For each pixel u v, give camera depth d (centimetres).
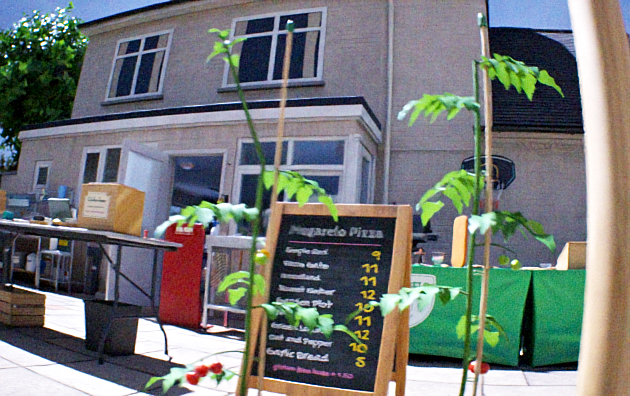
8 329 281.5
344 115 569.1
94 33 901.0
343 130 573.8
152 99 813.7
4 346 230.7
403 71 683.5
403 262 171.3
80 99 884.2
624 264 23.7
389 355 157.5
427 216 118.8
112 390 197.0
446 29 673.4
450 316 353.8
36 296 313.9
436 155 651.5
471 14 665.0
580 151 586.3
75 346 277.5
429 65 672.7
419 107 94.6
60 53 991.8
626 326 23.1
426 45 679.1
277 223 192.9
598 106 26.1
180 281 466.8
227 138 621.6
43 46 991.3
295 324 100.1
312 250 184.2
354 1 727.7
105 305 272.0
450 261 622.4
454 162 642.2
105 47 887.8
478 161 96.2
